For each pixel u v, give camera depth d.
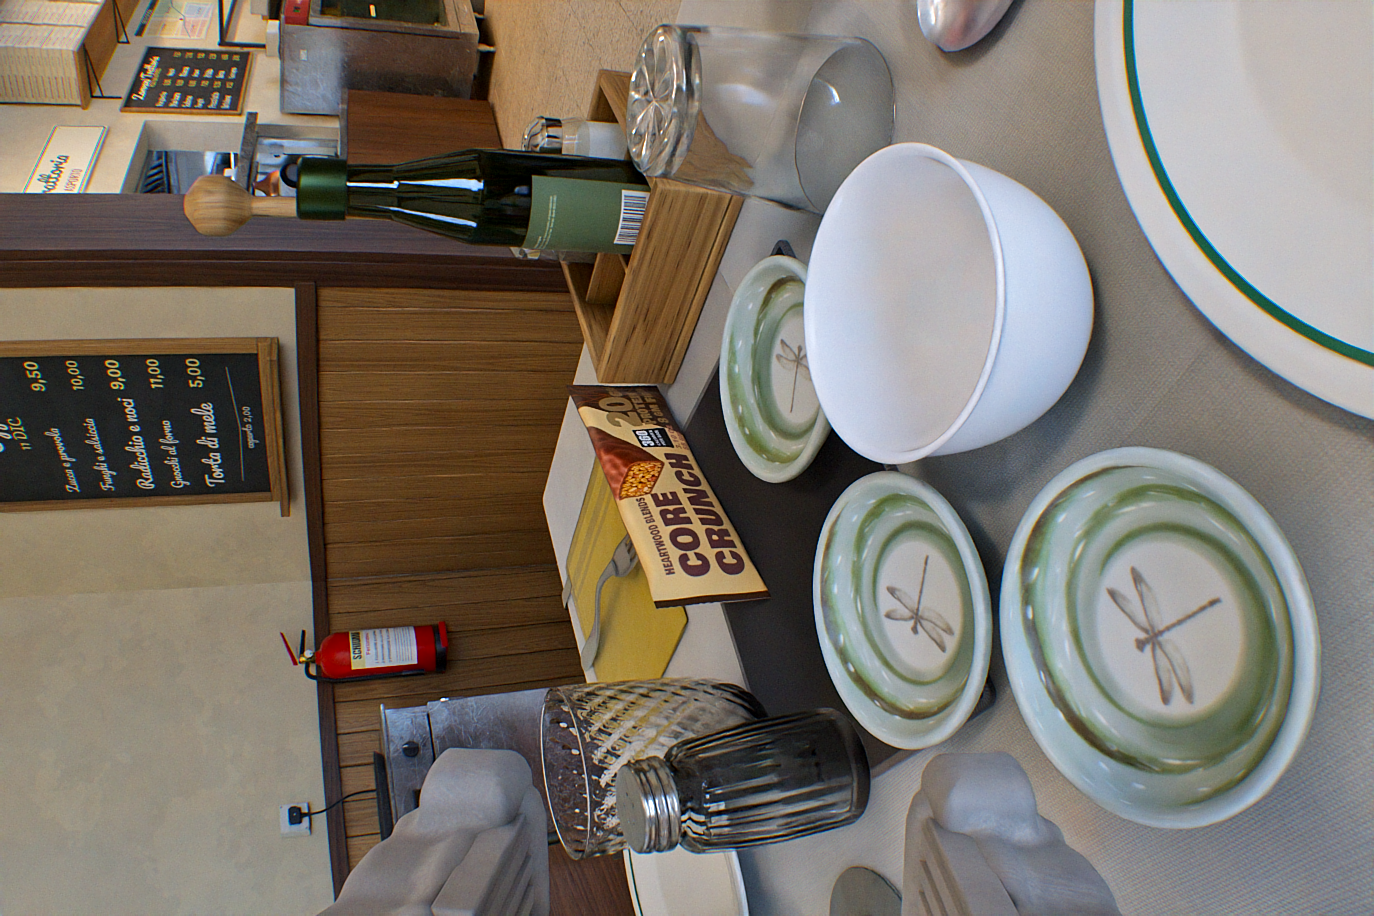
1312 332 0.158
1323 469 0.171
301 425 2.193
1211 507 0.186
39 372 1.799
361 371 2.150
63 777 2.091
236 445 2.180
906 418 0.257
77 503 2.134
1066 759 0.218
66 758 2.126
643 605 0.577
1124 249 0.220
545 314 2.184
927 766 0.123
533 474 2.670
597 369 0.498
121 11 4.738
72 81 4.048
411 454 2.437
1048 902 0.093
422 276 1.963
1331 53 0.156
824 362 0.265
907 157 0.221
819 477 0.367
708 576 0.403
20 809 1.997
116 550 2.359
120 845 2.032
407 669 2.524
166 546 2.415
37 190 3.594
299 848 2.190
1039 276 0.195
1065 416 0.244
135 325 1.815
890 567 0.309
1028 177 0.252
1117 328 0.224
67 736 2.166
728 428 0.395
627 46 2.692
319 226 1.887
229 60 4.880
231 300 1.855
